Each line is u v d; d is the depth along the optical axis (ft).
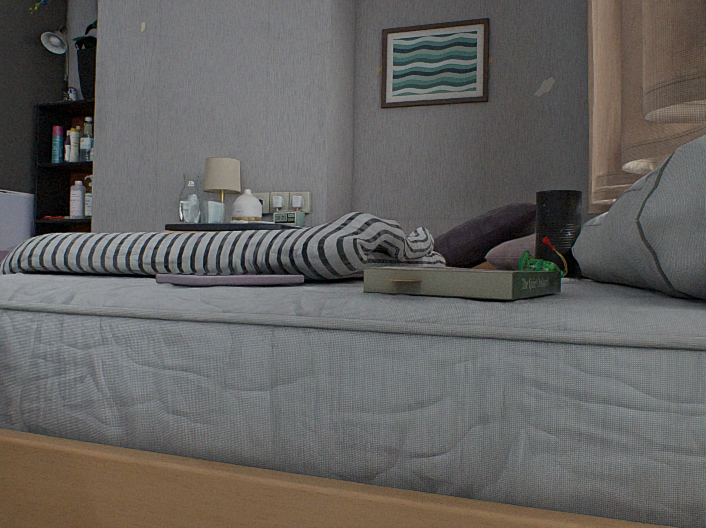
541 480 1.238
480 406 1.291
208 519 1.392
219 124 7.903
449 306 1.400
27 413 1.699
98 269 2.529
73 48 10.062
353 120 8.397
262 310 1.507
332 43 7.491
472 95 7.859
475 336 1.302
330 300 1.500
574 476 1.228
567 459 1.231
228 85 7.867
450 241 5.264
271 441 1.444
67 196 9.893
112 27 8.497
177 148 8.109
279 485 1.335
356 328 1.389
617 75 3.864
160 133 8.202
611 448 1.200
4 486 1.598
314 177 7.452
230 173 7.283
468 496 1.300
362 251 2.237
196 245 2.381
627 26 3.073
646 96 2.068
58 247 2.589
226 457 1.480
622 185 4.128
